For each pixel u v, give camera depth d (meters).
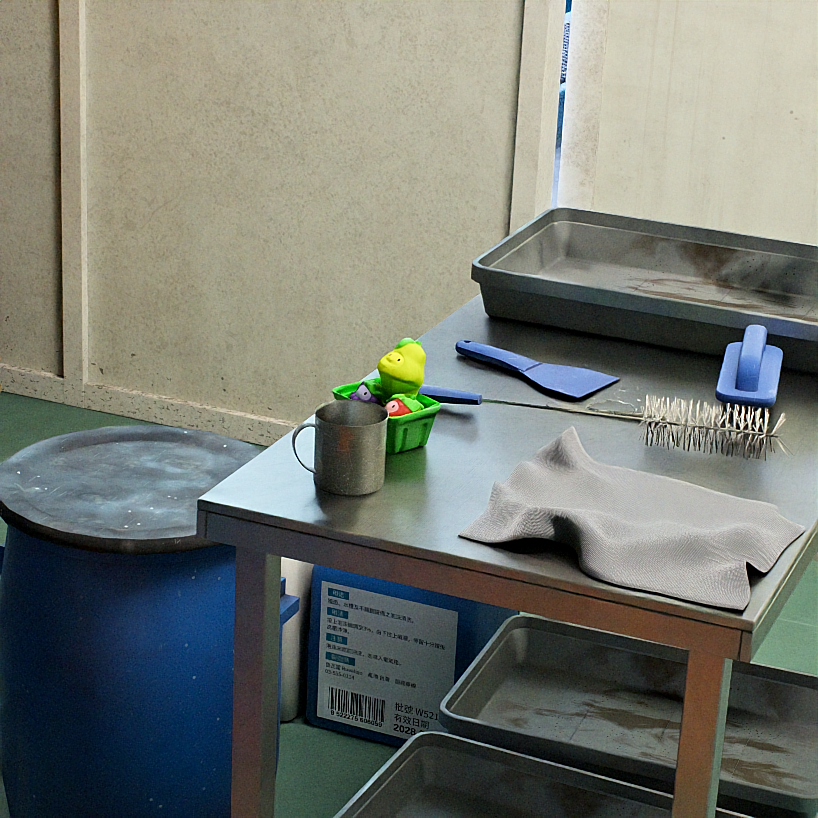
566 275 2.993
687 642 2.014
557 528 2.102
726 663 2.048
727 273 2.981
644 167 4.191
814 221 4.088
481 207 4.236
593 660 3.228
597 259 3.050
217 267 4.526
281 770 3.318
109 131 4.527
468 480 2.271
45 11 4.496
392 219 4.324
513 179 4.165
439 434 2.394
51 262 4.693
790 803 2.796
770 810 2.826
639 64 4.129
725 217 4.157
